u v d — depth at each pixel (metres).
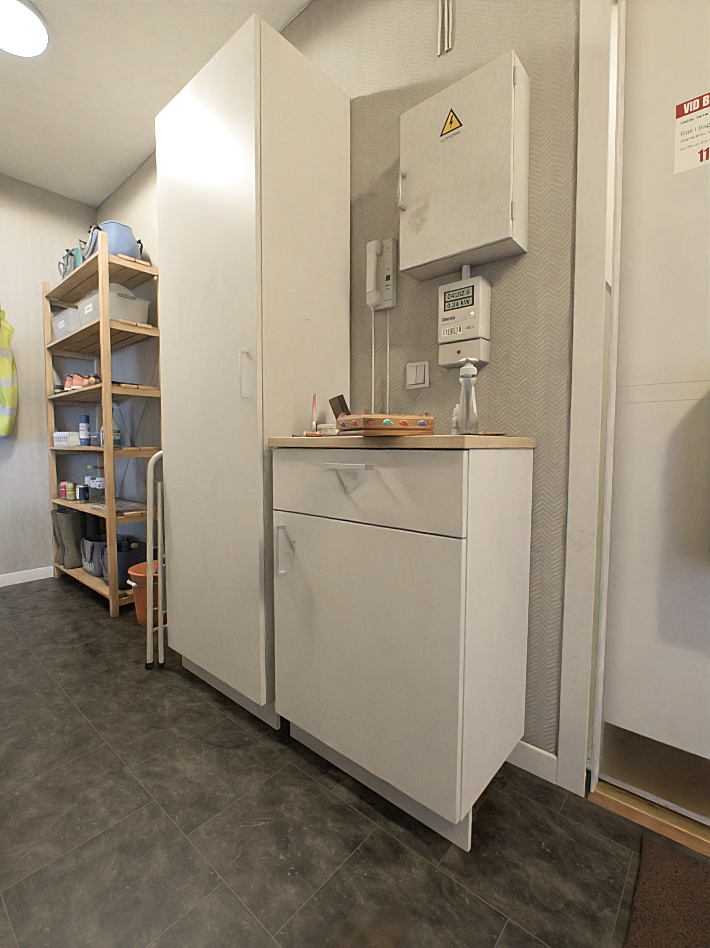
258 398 1.223
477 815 1.018
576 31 1.004
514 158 1.020
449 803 0.881
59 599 2.433
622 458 1.051
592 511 1.028
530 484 1.106
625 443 1.045
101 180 2.638
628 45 0.998
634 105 0.997
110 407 2.134
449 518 0.852
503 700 1.033
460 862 0.901
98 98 2.001
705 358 0.938
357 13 1.421
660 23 0.956
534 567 1.131
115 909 0.802
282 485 1.180
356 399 1.503
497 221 1.037
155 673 1.653
